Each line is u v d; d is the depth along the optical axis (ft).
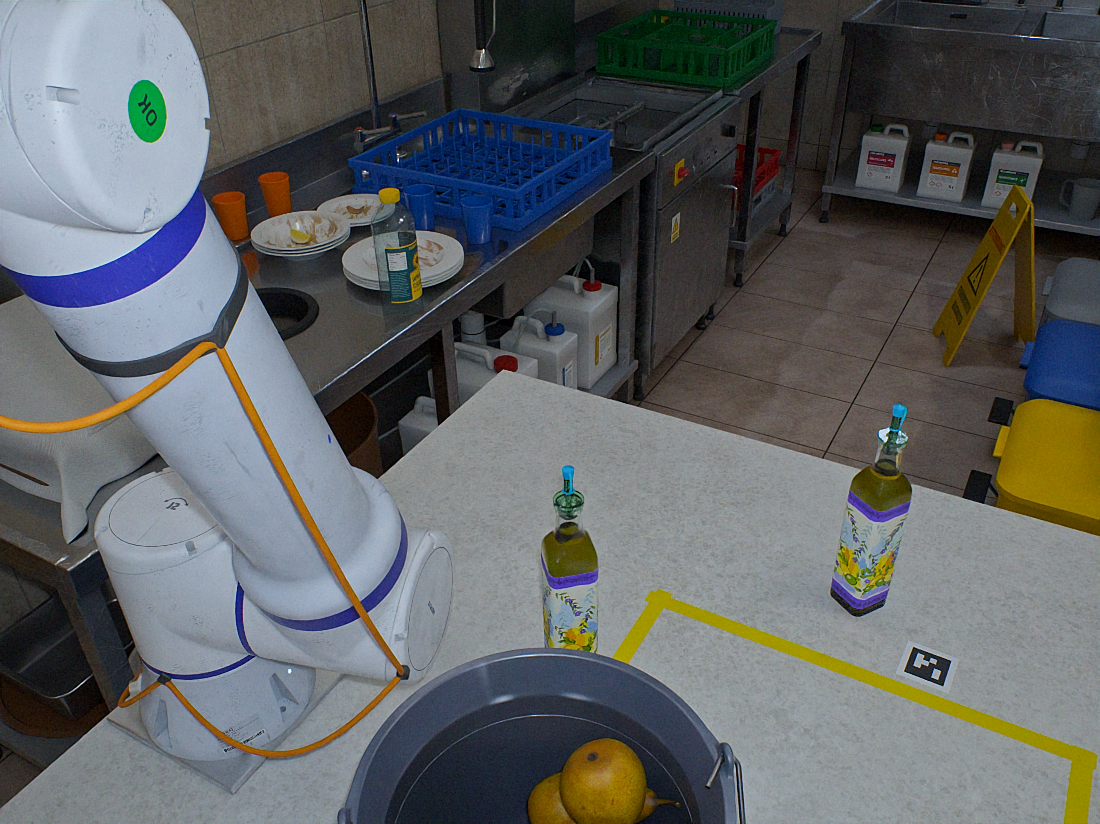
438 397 6.977
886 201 13.961
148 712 3.501
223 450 2.164
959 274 13.052
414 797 2.833
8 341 5.437
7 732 6.251
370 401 7.055
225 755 3.479
